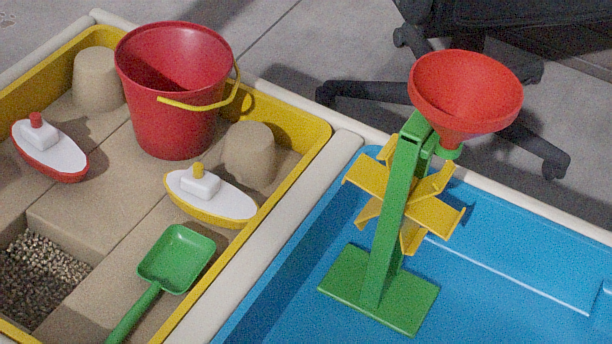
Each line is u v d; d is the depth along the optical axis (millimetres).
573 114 2212
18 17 2265
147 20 2315
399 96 2059
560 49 2338
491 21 1567
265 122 1287
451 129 873
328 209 1134
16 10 2286
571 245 1131
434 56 944
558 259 1157
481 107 950
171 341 938
